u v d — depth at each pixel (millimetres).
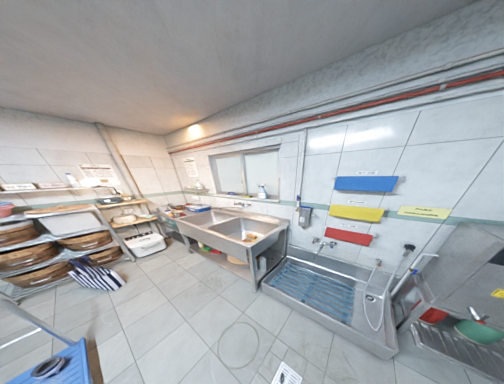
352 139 864
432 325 915
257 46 661
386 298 1092
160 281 1449
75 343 841
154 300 1227
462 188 705
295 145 1070
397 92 671
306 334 943
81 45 638
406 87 669
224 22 554
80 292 1330
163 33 592
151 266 1696
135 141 1844
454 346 748
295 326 994
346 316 1014
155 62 741
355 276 1246
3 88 925
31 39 606
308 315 1043
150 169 2047
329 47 674
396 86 685
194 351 864
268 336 936
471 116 605
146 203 2124
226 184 1813
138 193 1954
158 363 812
